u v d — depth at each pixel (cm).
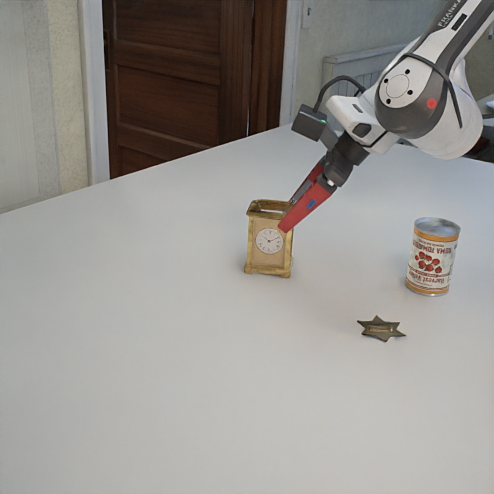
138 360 82.5
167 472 64.8
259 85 231.1
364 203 140.6
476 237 125.6
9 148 130.8
